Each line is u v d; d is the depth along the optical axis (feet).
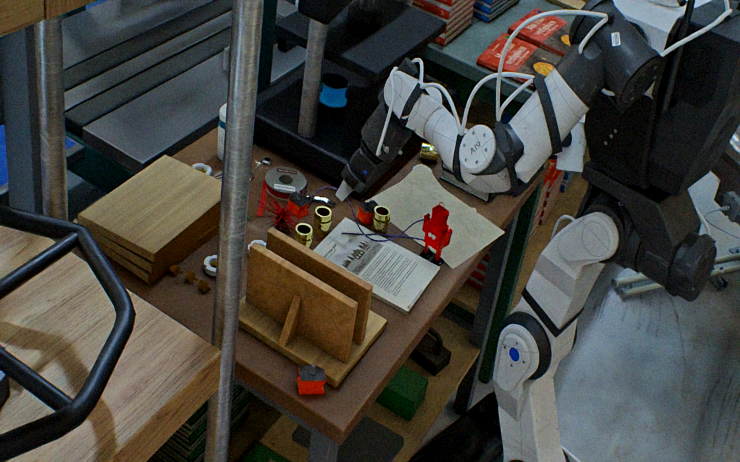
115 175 7.553
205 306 5.733
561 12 4.915
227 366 4.957
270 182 6.797
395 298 6.087
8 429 4.050
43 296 4.731
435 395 8.175
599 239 6.023
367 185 6.900
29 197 6.135
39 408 4.171
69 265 4.950
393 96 5.840
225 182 4.408
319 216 6.430
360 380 5.483
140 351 4.558
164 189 6.260
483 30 8.836
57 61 4.818
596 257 6.078
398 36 7.229
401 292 6.147
